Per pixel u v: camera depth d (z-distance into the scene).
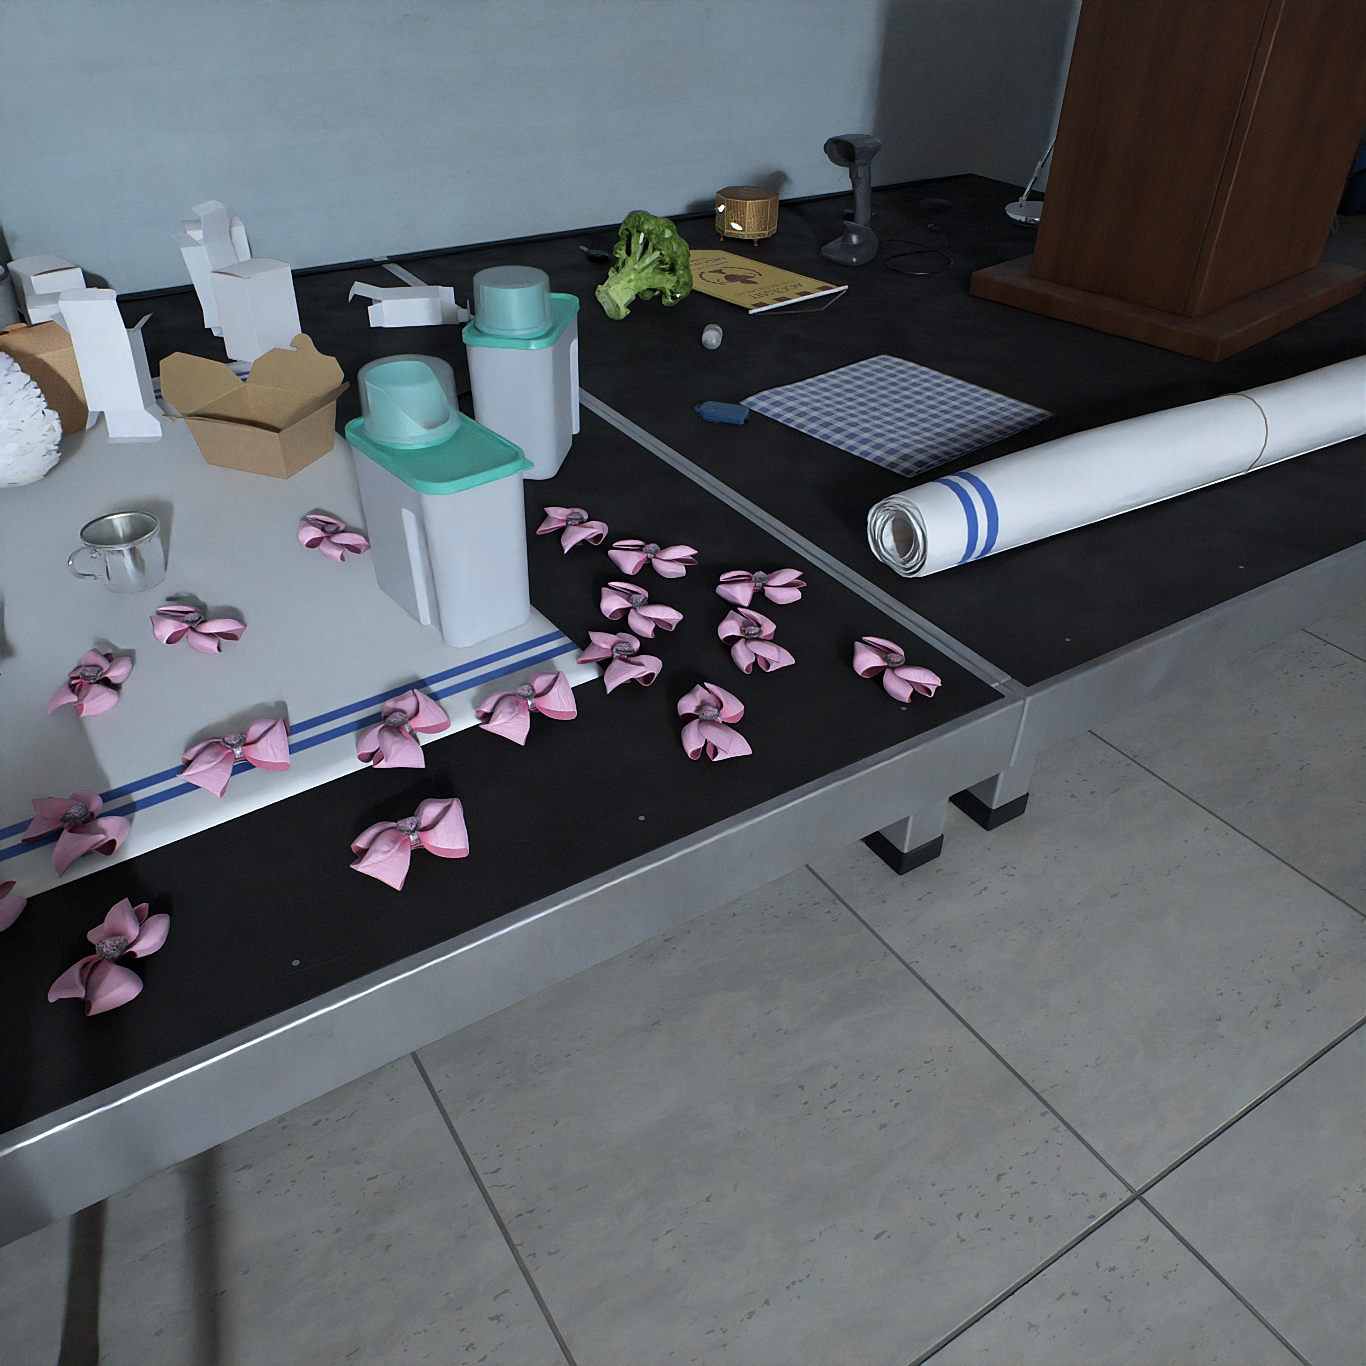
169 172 1.815
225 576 1.103
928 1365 0.711
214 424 1.260
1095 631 1.043
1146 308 1.712
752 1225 0.783
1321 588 1.170
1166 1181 0.813
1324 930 1.011
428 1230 0.777
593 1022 0.920
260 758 0.856
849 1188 0.806
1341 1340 0.726
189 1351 0.712
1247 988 0.957
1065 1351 0.718
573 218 2.232
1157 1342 0.723
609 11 2.064
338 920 0.744
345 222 2.001
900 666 0.957
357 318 1.752
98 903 0.754
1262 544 1.185
